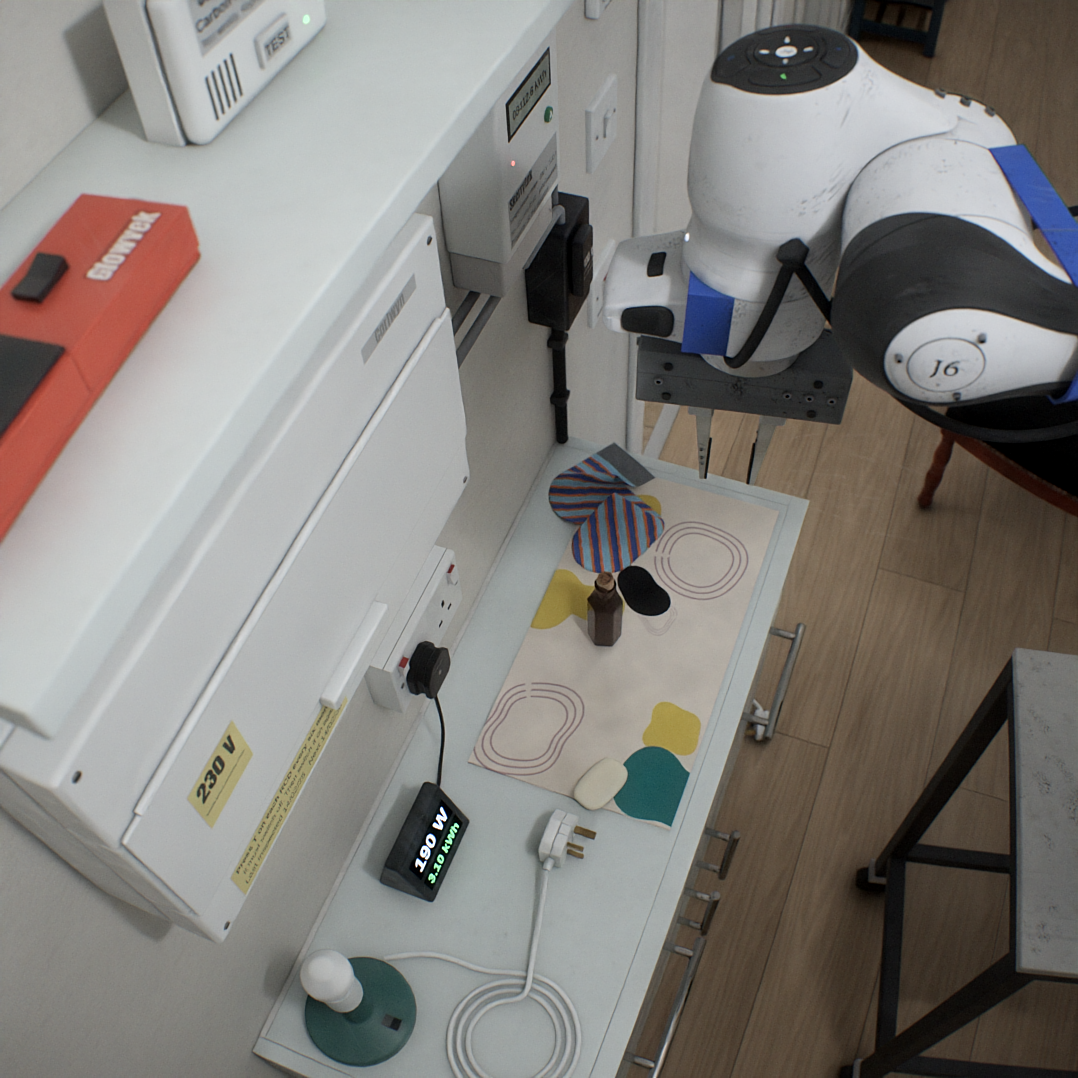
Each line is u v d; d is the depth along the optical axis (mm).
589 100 1183
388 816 1165
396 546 746
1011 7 3663
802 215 540
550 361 1337
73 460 363
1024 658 1216
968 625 2205
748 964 1838
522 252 973
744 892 1913
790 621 2230
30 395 344
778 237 551
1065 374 496
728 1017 1787
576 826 1125
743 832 1978
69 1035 691
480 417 1152
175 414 372
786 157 513
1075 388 494
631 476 1410
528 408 1307
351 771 1085
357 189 441
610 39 1188
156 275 392
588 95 1175
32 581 334
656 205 2549
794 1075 1724
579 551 1346
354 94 483
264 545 576
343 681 701
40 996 647
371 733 1110
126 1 408
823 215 545
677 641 1271
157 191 448
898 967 1627
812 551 2327
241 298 405
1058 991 1771
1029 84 3356
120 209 401
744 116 506
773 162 516
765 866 1939
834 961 1832
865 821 1977
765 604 1299
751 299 588
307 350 408
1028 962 1019
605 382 1643
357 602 709
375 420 654
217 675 558
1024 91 3331
